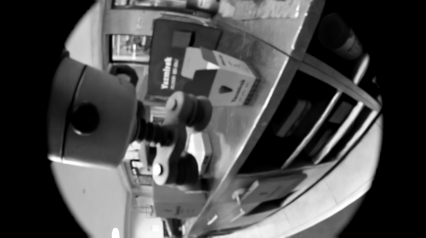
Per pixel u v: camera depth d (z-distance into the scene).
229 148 0.466
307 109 0.457
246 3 0.400
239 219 1.103
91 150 0.051
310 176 0.738
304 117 0.485
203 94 0.321
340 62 0.386
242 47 0.425
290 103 0.465
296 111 0.455
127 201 5.292
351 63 0.344
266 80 0.309
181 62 0.693
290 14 0.224
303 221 0.991
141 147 0.959
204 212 0.717
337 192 0.772
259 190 0.588
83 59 1.875
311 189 1.006
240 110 0.417
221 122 0.550
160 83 0.746
